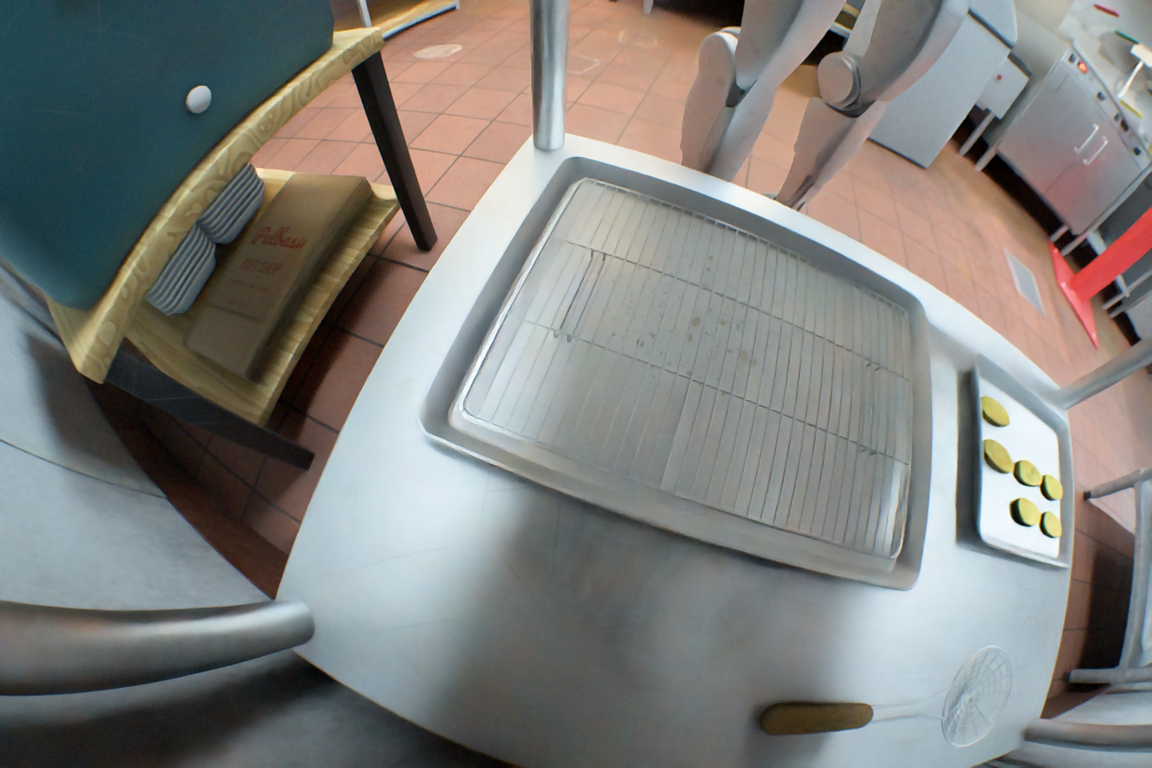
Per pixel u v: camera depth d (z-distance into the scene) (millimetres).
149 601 151
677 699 239
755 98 361
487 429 308
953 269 778
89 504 166
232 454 500
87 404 312
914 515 284
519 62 950
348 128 810
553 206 389
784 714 220
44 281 92
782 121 923
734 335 353
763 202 428
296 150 781
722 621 263
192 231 407
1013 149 862
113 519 188
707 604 268
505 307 348
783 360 347
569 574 273
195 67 146
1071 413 655
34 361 205
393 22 1005
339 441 295
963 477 314
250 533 437
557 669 245
